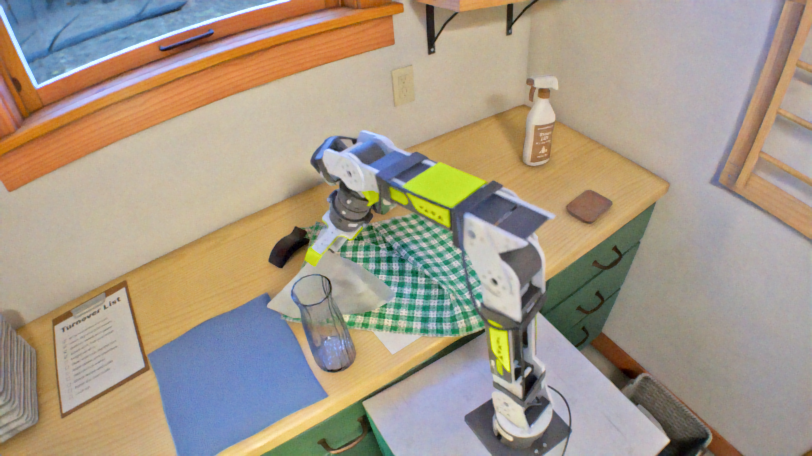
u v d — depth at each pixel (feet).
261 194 3.696
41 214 2.565
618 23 3.462
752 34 2.506
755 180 2.942
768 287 3.217
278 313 2.871
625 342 5.260
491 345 1.845
